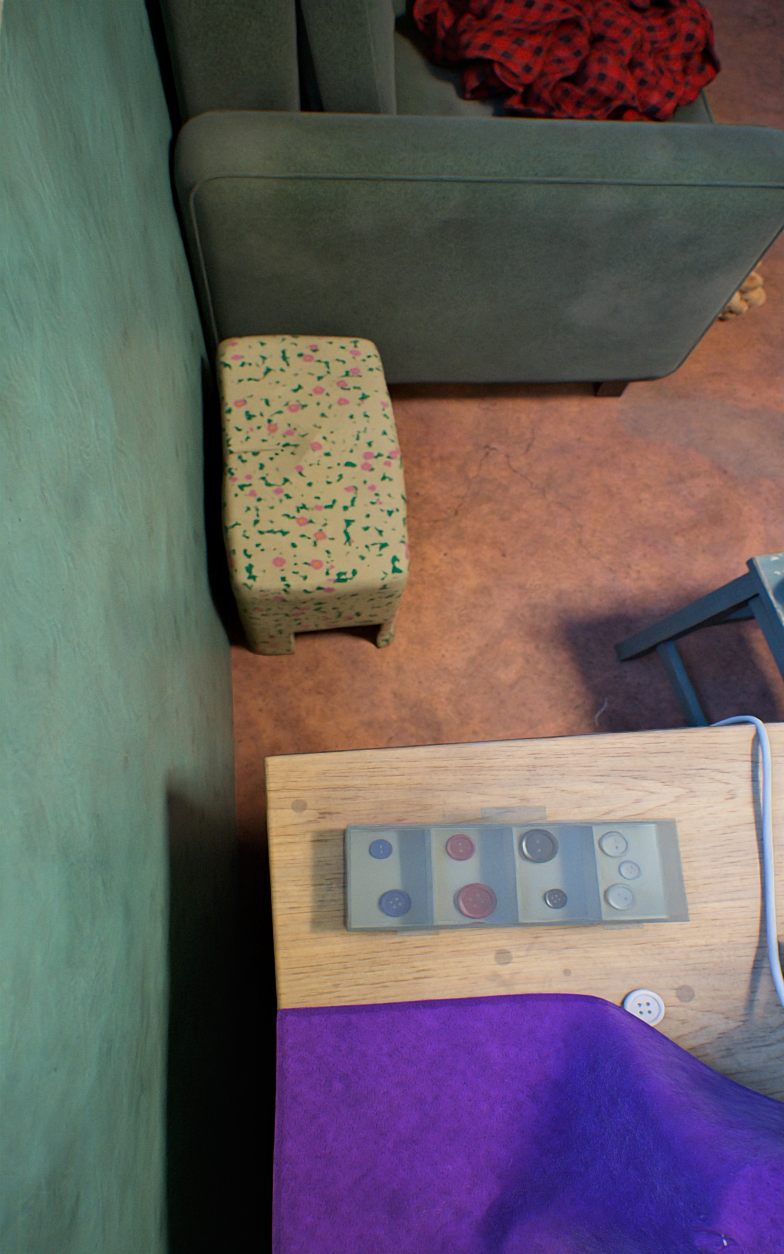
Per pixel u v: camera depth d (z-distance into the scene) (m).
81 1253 0.354
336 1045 0.474
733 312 1.622
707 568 1.461
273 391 1.095
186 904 0.698
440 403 1.527
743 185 1.015
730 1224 0.360
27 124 0.394
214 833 0.927
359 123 0.965
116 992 0.443
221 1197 0.771
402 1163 0.456
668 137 1.008
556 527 1.459
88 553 0.448
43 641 0.362
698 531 1.485
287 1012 0.478
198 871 0.780
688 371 1.611
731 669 1.397
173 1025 0.605
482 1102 0.472
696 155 1.002
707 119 1.268
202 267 1.080
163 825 0.615
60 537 0.399
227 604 1.319
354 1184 0.452
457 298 1.160
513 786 0.540
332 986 0.488
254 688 1.305
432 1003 0.487
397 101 1.195
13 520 0.335
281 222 0.995
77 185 0.492
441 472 1.476
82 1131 0.368
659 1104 0.416
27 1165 0.301
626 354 1.331
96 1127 0.391
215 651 1.088
